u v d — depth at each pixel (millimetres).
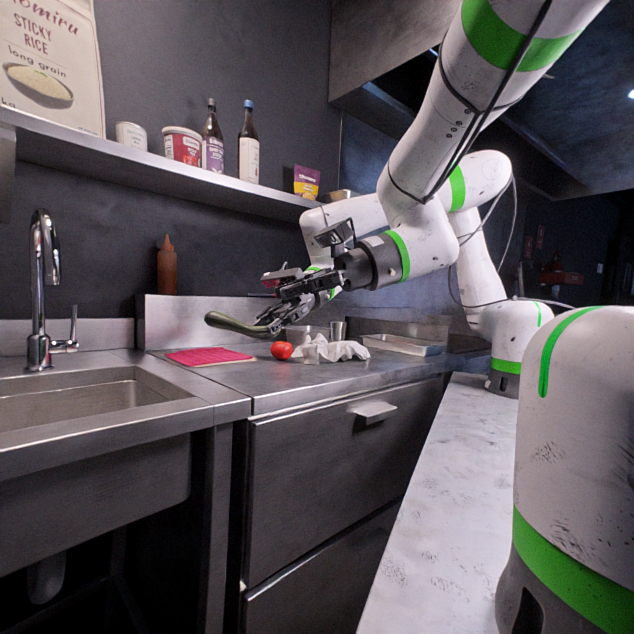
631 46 2083
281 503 799
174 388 797
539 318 934
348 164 1848
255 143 1258
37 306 881
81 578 1232
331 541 937
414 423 1140
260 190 1196
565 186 3237
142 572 1199
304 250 1711
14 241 1035
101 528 630
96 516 623
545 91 2434
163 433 612
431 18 1346
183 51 1283
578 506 239
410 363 1159
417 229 682
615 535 227
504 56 403
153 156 974
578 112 2701
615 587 230
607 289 5883
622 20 1907
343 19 1641
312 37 1635
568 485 243
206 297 1298
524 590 282
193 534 936
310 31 1626
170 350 1210
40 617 1119
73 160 988
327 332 1476
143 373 936
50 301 1093
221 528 743
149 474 671
